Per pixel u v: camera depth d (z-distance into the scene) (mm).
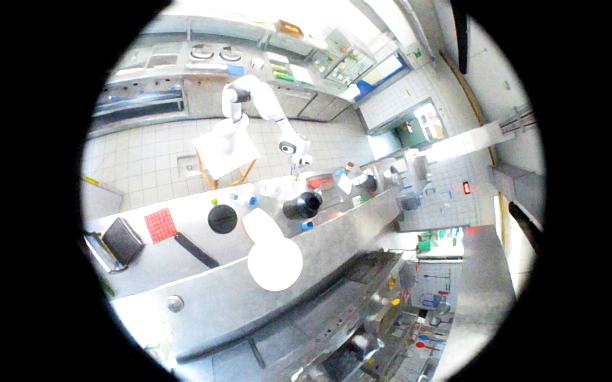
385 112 3618
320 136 3031
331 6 1148
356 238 1132
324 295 1985
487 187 2028
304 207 1025
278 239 668
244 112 1924
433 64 2081
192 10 565
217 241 882
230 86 529
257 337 1276
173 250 689
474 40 712
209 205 905
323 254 919
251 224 1026
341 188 1712
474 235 1523
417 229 3563
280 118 779
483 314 516
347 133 3662
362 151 3879
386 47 1884
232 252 922
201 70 988
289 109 2218
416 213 3535
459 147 1575
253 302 604
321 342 1078
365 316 1446
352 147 3633
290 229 1231
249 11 984
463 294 834
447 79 2139
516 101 598
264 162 2179
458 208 2633
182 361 737
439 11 888
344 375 1032
